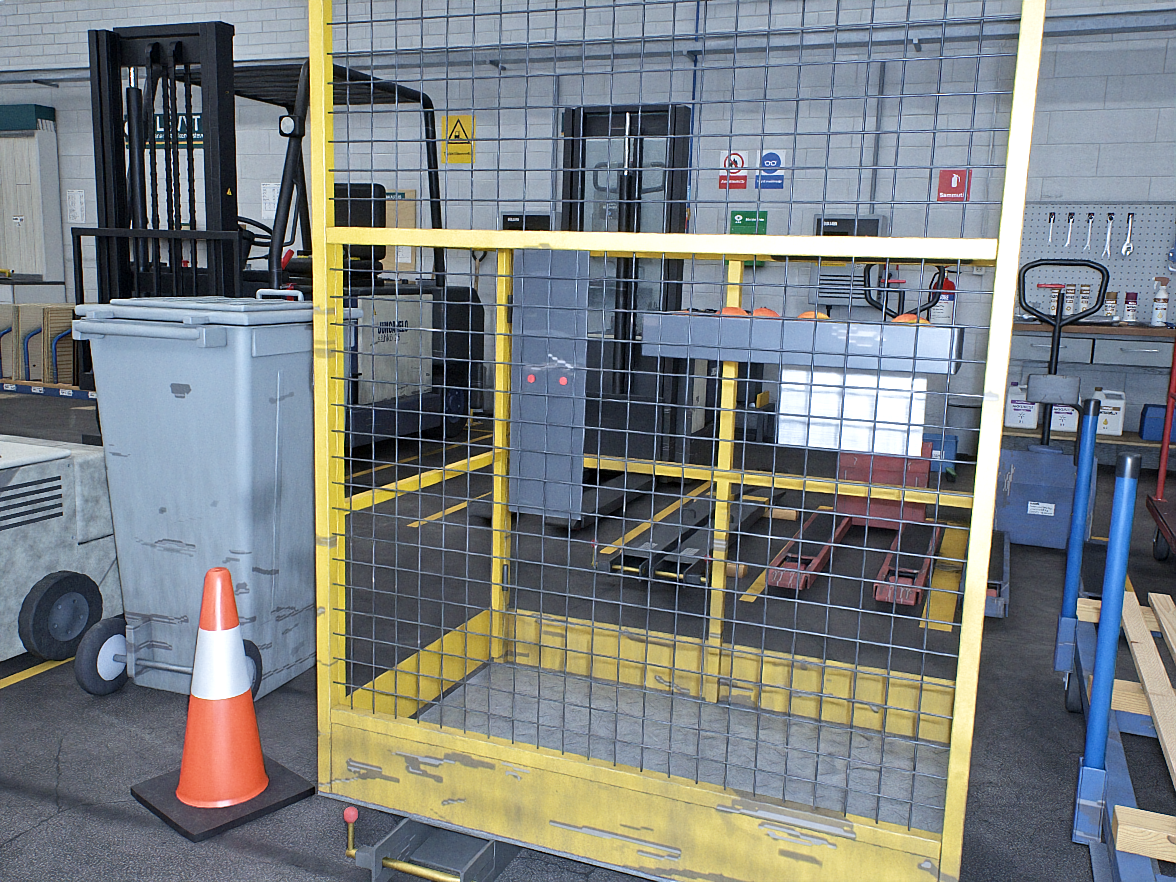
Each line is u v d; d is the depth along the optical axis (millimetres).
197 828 2084
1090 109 6501
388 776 2026
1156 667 2302
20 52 9646
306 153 8663
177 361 2552
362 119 8421
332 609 2028
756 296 7436
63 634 2957
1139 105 6402
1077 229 6593
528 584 3804
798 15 7062
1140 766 2530
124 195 5266
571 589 3761
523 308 1794
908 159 6931
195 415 2567
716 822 1780
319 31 1844
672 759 2274
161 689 2781
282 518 2726
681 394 5482
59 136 9620
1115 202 6493
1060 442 6832
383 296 6098
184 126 9078
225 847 2054
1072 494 4375
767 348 1640
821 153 7132
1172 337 5945
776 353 1658
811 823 1712
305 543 2845
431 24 8077
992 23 6635
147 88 5081
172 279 5267
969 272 6890
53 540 2961
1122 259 6546
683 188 5243
